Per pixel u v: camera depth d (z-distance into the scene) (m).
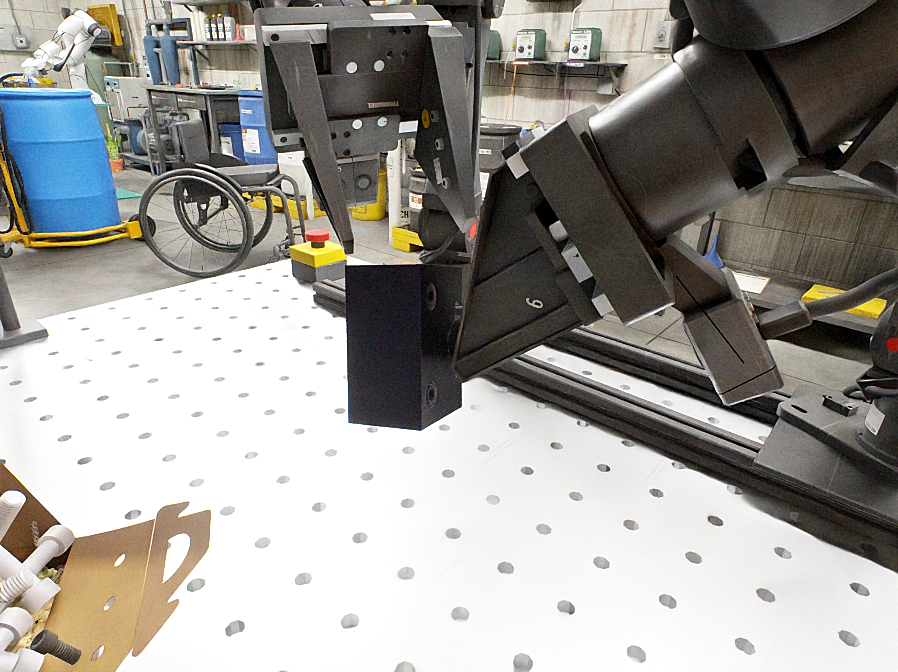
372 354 0.256
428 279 0.251
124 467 0.494
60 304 2.695
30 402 0.582
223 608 0.369
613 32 3.102
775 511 0.472
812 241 2.795
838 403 0.530
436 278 0.260
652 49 3.000
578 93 3.335
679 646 0.356
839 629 0.371
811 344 2.580
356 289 0.256
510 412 0.597
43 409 0.572
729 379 0.221
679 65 0.187
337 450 0.527
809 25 0.147
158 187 2.847
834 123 0.176
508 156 0.222
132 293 2.857
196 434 0.542
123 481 0.478
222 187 2.900
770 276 2.835
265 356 0.694
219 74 5.668
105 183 3.459
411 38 0.290
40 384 0.615
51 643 0.255
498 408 0.604
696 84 0.181
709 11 0.158
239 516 0.445
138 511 0.449
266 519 0.443
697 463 0.525
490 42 3.451
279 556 0.410
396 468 0.506
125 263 3.280
